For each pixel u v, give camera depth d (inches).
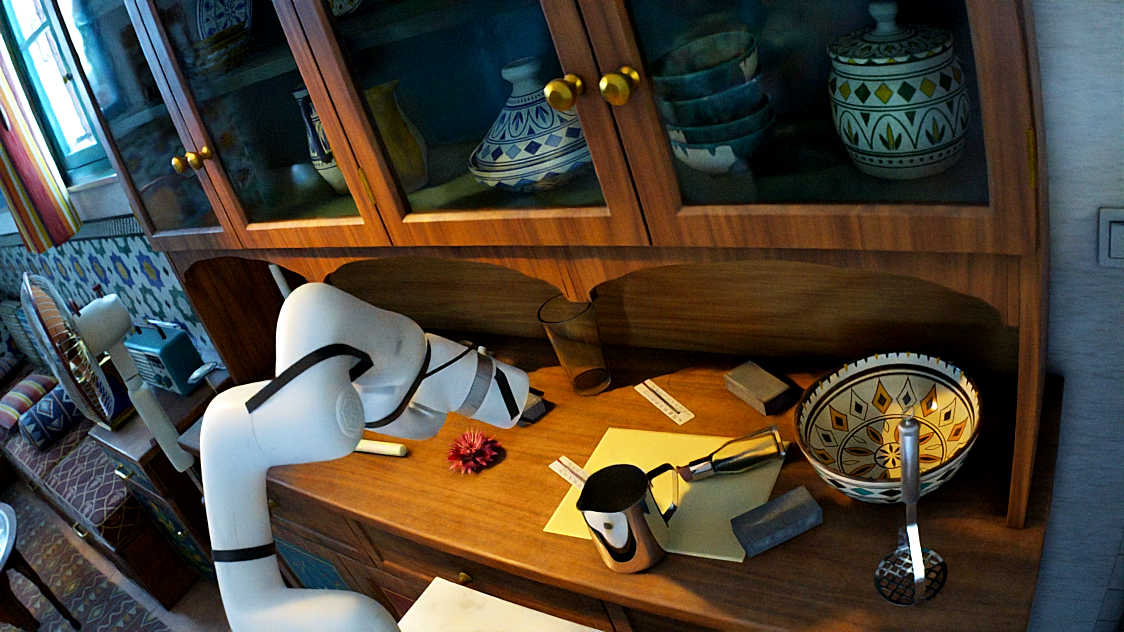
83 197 93.13
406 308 64.70
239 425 26.88
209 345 93.71
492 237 36.51
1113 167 30.19
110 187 86.00
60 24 47.88
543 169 36.61
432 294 61.75
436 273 59.98
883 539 33.50
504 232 35.92
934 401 37.89
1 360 148.26
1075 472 40.25
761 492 38.74
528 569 39.36
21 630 97.34
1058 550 43.98
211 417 27.50
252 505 28.14
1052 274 35.05
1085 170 31.17
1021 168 21.92
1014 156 21.85
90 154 89.72
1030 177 21.83
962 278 26.21
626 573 37.03
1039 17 28.60
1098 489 39.83
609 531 35.47
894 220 25.59
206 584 98.12
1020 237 23.20
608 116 29.41
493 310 58.96
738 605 33.29
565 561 38.90
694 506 39.44
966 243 24.50
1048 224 31.97
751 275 45.09
